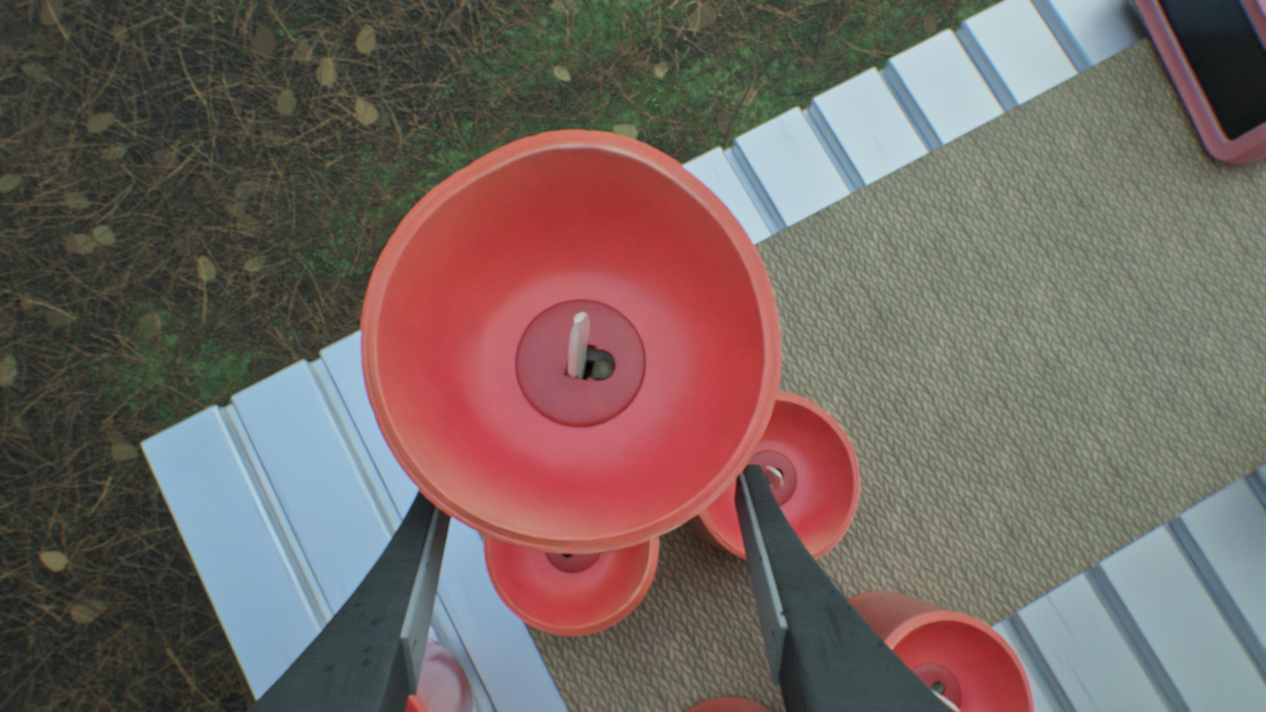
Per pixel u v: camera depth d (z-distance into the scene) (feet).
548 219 0.551
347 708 0.388
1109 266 1.575
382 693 0.399
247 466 1.512
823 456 1.264
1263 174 1.611
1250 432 1.527
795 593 0.460
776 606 0.454
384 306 0.487
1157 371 1.543
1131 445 1.519
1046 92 1.632
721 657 1.444
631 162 0.506
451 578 1.470
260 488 1.517
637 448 0.548
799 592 0.461
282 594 1.460
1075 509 1.498
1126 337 1.552
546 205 0.542
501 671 1.445
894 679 0.408
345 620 0.437
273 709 0.387
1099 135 1.619
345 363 1.530
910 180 1.596
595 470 0.542
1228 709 1.457
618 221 0.553
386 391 0.479
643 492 0.521
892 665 0.416
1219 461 1.517
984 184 1.598
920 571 1.474
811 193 1.601
